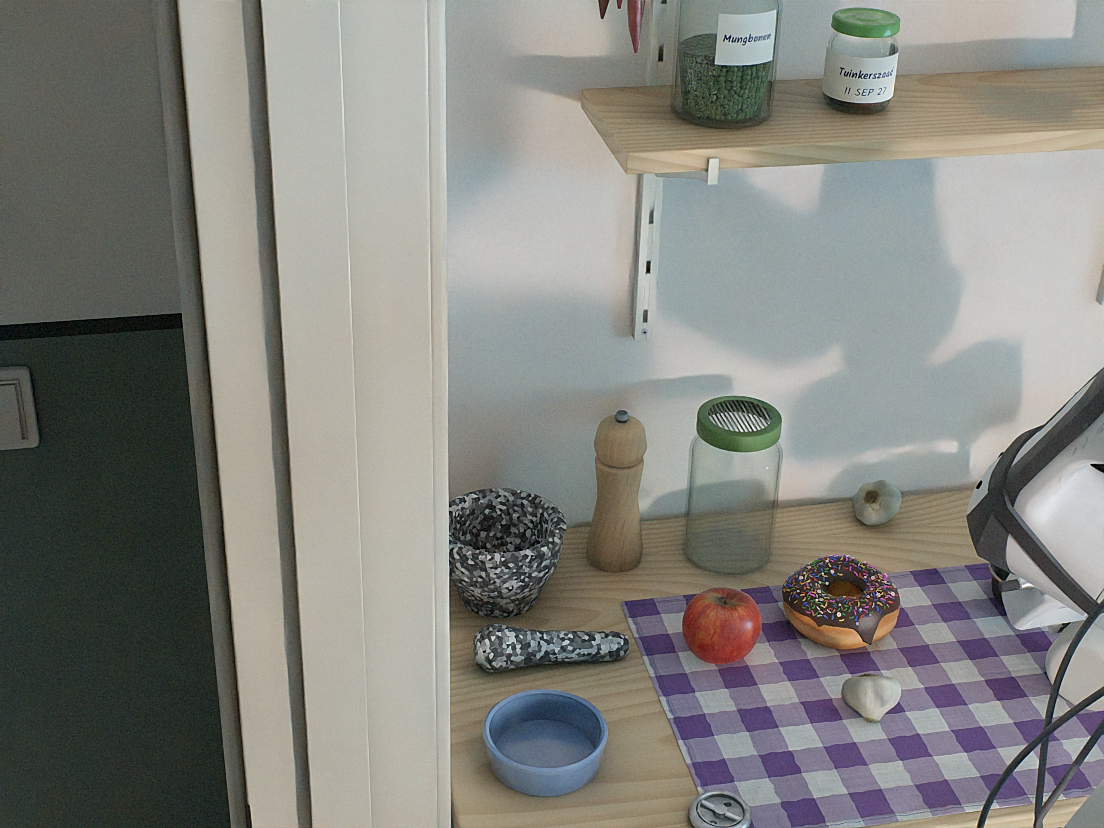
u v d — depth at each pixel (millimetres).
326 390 878
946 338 1618
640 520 1649
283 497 919
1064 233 1586
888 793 1292
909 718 1372
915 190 1528
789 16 1417
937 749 1339
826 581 1475
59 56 1305
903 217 1540
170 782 1689
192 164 814
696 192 1482
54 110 1325
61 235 1378
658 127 1312
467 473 1579
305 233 831
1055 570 1146
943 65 1471
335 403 883
